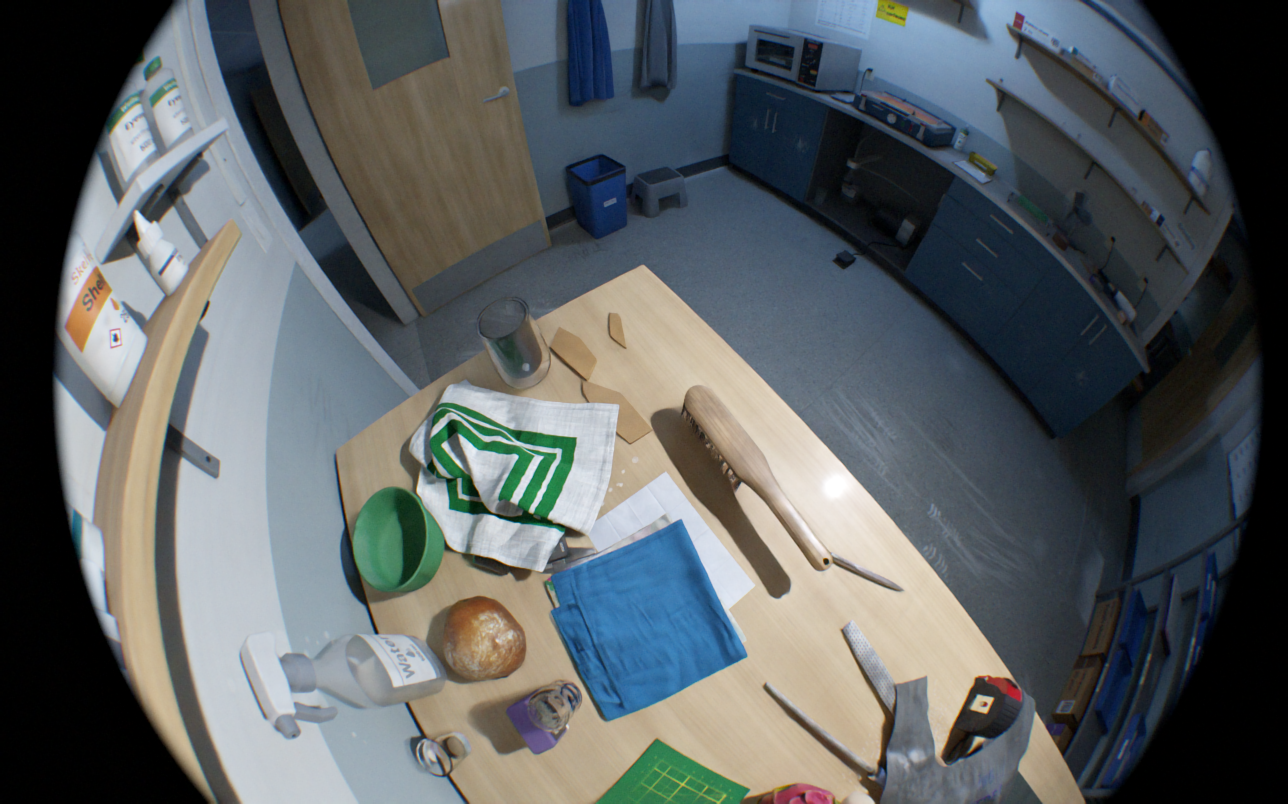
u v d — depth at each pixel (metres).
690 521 0.412
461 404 0.459
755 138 2.298
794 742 0.260
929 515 1.210
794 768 0.240
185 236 0.160
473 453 0.411
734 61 2.016
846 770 0.227
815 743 0.256
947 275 1.629
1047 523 1.080
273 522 0.247
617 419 0.483
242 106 1.350
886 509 1.244
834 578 0.366
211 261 0.112
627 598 0.353
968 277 1.510
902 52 1.425
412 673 0.243
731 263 2.026
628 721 0.285
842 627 0.332
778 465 0.448
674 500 0.426
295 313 0.481
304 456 0.373
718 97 2.209
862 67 1.739
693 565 0.366
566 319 0.587
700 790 0.233
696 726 0.281
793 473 0.442
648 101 1.954
